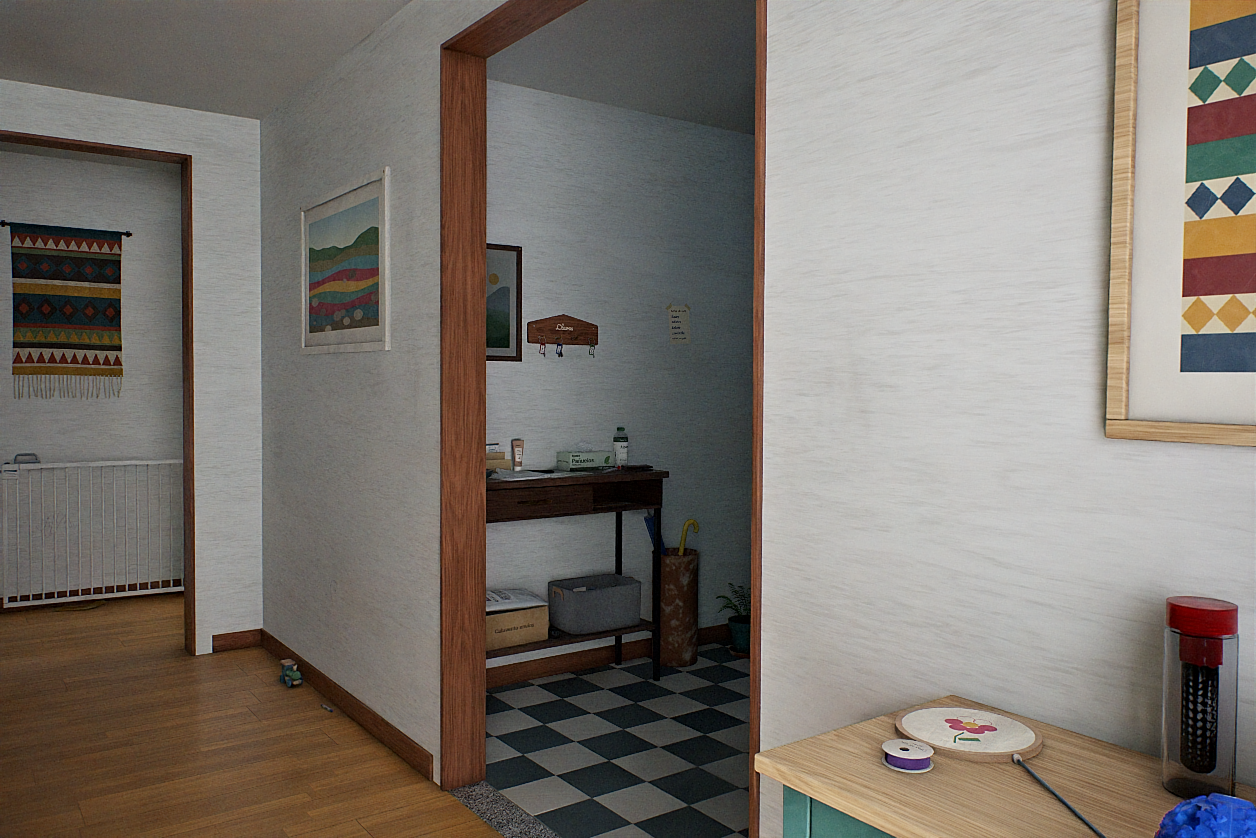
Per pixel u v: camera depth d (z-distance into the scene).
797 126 1.684
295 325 3.997
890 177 1.523
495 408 3.834
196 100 4.082
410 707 3.082
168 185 5.466
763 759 1.176
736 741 3.284
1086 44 1.264
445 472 2.846
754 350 1.762
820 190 1.643
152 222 5.423
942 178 1.446
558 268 3.988
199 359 4.260
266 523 4.378
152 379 5.444
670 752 3.184
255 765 3.057
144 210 5.398
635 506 3.871
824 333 1.640
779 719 1.738
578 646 4.095
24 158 5.059
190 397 4.231
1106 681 1.253
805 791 1.119
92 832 2.597
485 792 2.864
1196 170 1.145
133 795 2.831
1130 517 1.225
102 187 5.274
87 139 3.985
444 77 2.811
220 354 4.311
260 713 3.536
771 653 1.753
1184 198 1.156
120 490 5.364
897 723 1.271
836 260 1.616
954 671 1.439
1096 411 1.259
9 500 5.060
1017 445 1.351
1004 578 1.370
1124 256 1.204
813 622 1.668
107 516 5.330
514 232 3.863
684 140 4.359
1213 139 1.129
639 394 4.249
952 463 1.438
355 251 3.404
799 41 1.678
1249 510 1.115
